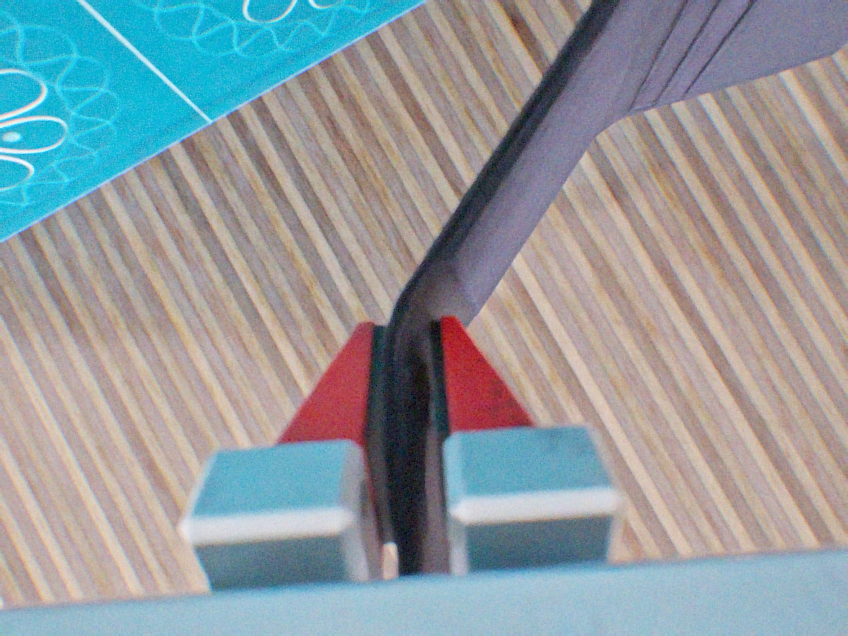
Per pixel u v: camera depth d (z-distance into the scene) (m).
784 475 0.205
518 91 0.214
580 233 0.211
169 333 0.214
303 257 0.213
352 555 0.056
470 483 0.055
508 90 0.214
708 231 0.210
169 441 0.212
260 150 0.216
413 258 0.212
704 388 0.207
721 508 0.205
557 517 0.053
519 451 0.058
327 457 0.059
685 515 0.206
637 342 0.209
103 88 0.171
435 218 0.213
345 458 0.059
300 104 0.216
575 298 0.210
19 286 0.216
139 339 0.214
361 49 0.216
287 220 0.214
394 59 0.216
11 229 0.213
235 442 0.211
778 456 0.206
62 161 0.192
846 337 0.207
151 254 0.215
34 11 0.137
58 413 0.213
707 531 0.205
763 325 0.208
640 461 0.207
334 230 0.214
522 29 0.215
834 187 0.209
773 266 0.209
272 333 0.213
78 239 0.216
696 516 0.206
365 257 0.213
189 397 0.212
